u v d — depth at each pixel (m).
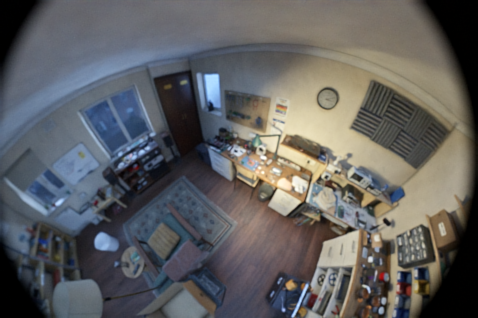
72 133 0.882
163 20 0.318
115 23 0.178
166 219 1.391
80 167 1.112
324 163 1.138
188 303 0.508
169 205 1.403
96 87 0.993
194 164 2.824
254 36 0.762
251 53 1.234
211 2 0.253
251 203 2.031
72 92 0.657
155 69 1.573
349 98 0.799
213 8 0.302
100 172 1.497
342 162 1.186
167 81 1.861
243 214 1.878
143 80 1.615
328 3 0.140
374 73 0.480
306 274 1.013
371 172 0.900
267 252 1.371
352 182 0.991
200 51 1.451
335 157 1.237
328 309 0.360
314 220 1.542
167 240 1.067
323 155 1.224
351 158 1.067
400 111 0.409
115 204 1.833
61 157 0.766
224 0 0.245
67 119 0.749
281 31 0.553
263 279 1.075
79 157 1.070
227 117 2.245
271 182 1.524
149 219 1.717
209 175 2.558
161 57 1.267
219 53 1.500
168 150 2.821
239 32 0.669
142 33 0.371
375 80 0.507
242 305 0.816
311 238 1.415
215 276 1.135
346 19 0.173
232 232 1.646
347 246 0.758
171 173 2.603
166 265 0.664
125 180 1.765
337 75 0.770
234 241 1.535
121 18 0.171
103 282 0.636
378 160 0.784
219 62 1.618
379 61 0.330
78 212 1.111
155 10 0.219
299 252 1.290
